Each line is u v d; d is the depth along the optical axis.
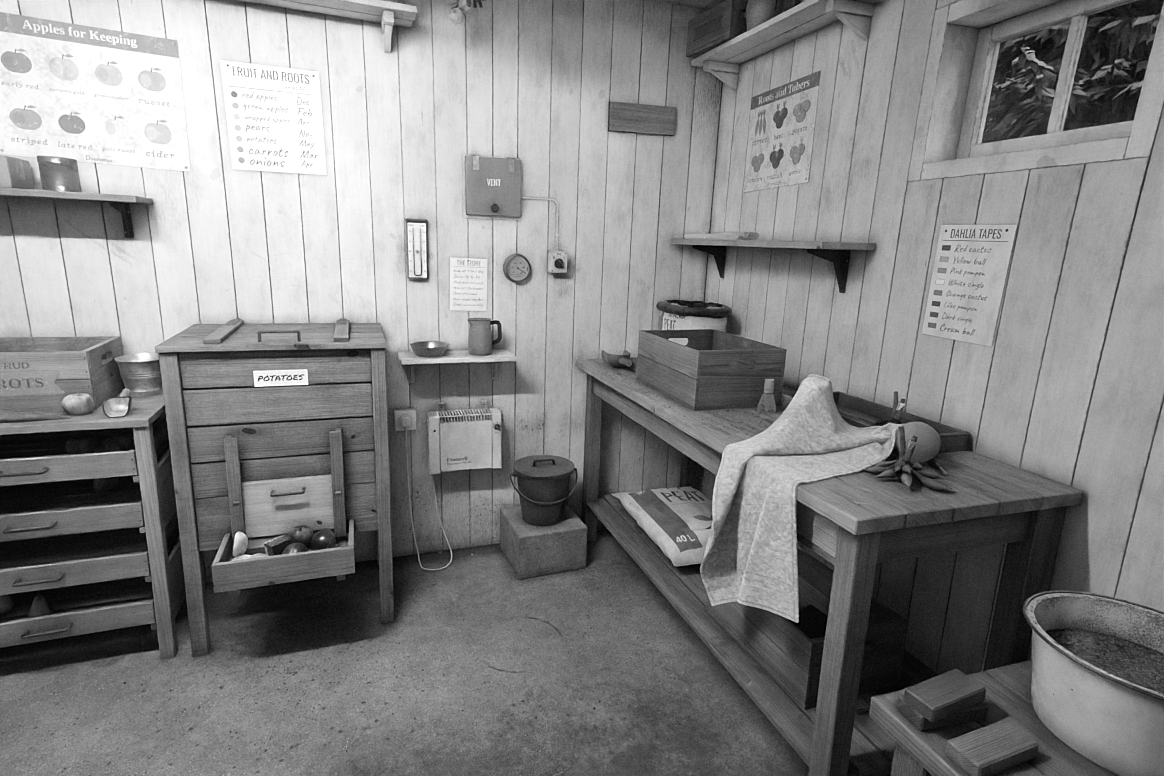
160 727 1.783
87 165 2.080
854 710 1.391
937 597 1.814
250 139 2.200
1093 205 1.400
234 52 2.138
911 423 1.537
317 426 2.037
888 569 1.975
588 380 2.749
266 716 1.827
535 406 2.777
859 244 1.934
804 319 2.285
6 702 1.871
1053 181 1.475
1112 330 1.376
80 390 1.930
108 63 2.038
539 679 2.002
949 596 1.781
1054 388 1.489
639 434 2.983
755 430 1.793
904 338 1.877
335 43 2.226
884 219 1.929
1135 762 1.083
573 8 2.458
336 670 2.018
